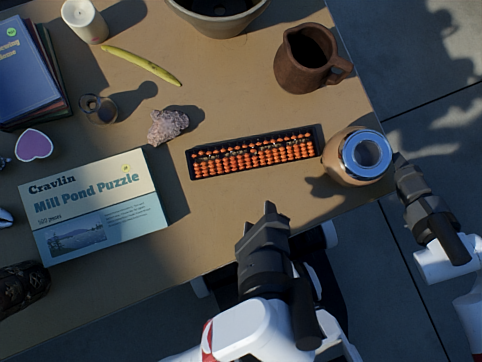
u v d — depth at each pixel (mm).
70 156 890
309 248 1465
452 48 1791
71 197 836
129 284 881
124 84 912
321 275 1492
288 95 946
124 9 925
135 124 908
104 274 878
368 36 1759
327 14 969
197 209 907
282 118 940
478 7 1817
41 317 859
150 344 1580
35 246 869
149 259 889
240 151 925
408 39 1775
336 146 812
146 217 846
